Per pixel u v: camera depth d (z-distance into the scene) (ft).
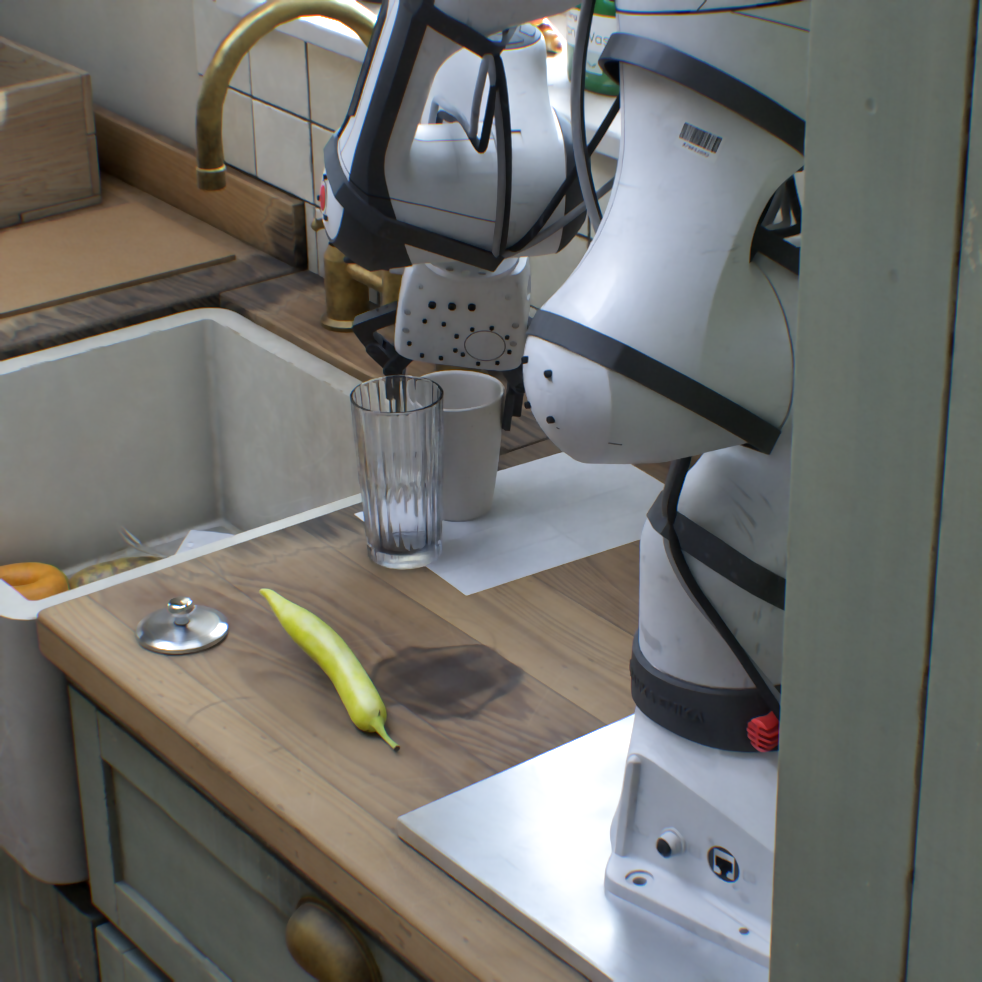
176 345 7.672
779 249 4.261
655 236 4.150
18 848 6.355
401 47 4.948
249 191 8.082
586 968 4.531
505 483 6.484
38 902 6.660
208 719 5.410
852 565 3.556
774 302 4.232
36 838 6.255
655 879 4.693
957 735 3.476
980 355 3.220
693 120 4.103
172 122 8.514
